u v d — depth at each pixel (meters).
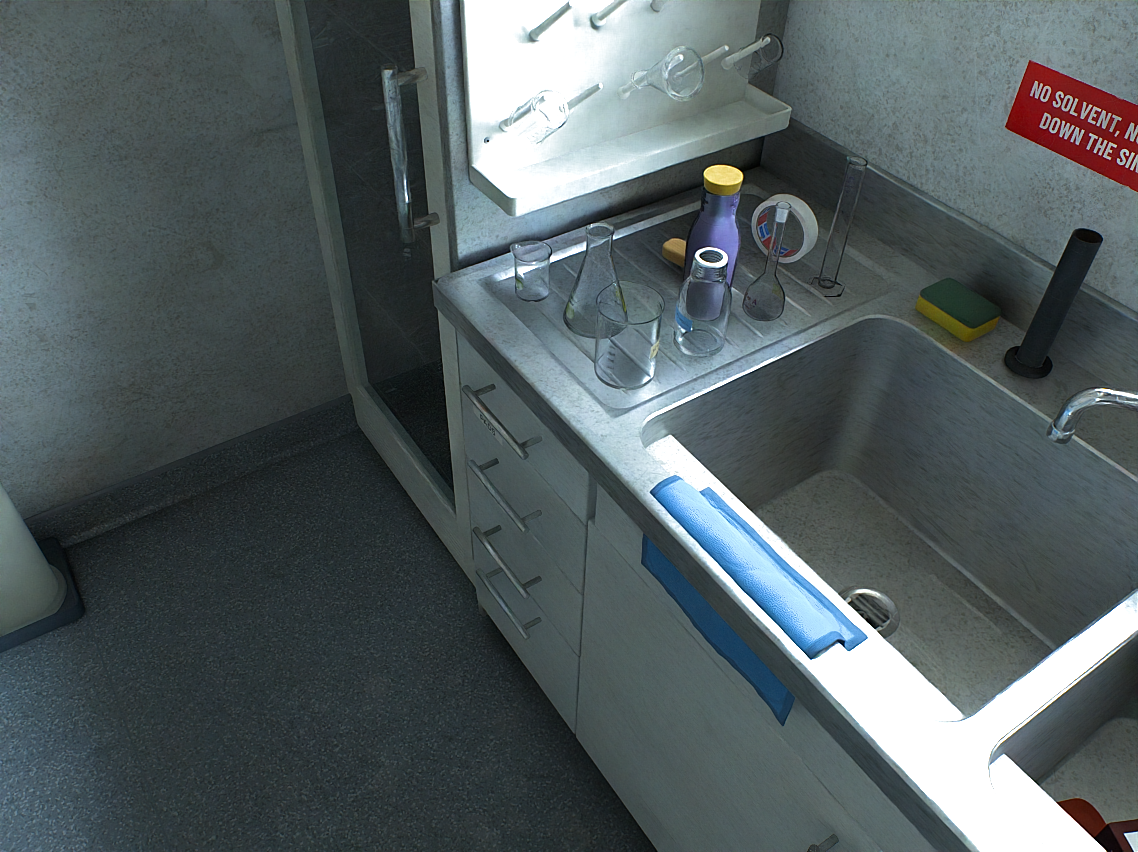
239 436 2.231
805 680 0.908
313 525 2.180
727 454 1.316
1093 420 1.170
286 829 1.677
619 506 1.113
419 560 2.114
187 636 1.959
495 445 1.480
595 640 1.433
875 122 1.395
